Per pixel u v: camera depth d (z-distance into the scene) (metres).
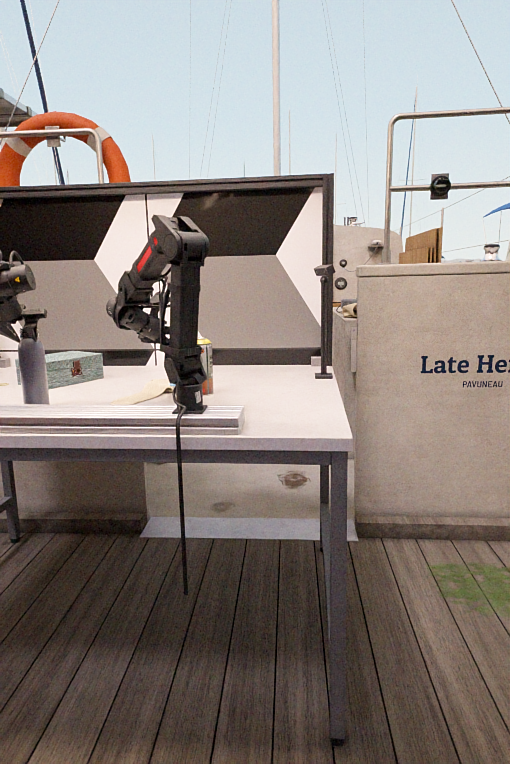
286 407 1.400
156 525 2.439
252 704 1.416
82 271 2.091
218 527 2.403
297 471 3.078
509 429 2.250
